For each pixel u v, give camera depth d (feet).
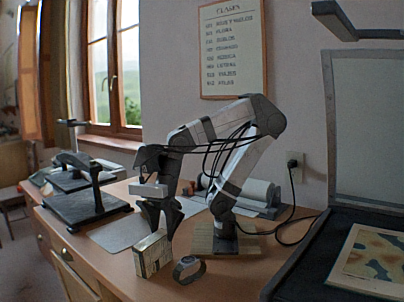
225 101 3.686
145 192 1.906
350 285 1.327
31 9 8.378
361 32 1.999
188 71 4.008
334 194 2.352
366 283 1.313
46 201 3.176
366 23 2.332
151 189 1.886
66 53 6.356
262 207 3.150
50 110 7.257
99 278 2.024
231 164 2.384
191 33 3.836
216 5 3.429
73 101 6.957
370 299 1.211
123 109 6.183
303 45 2.846
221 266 2.117
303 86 2.953
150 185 1.910
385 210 2.070
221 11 3.401
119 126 6.244
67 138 6.817
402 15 2.055
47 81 7.043
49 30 6.774
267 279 1.909
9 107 11.679
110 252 2.290
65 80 6.541
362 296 1.252
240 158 2.318
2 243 6.936
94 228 2.755
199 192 3.603
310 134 3.008
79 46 6.821
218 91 3.691
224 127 2.227
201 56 3.762
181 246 2.442
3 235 7.438
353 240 1.808
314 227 2.112
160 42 4.279
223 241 2.375
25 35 8.501
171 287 1.857
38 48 6.615
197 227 2.721
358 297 1.252
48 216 2.980
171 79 4.264
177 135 2.133
